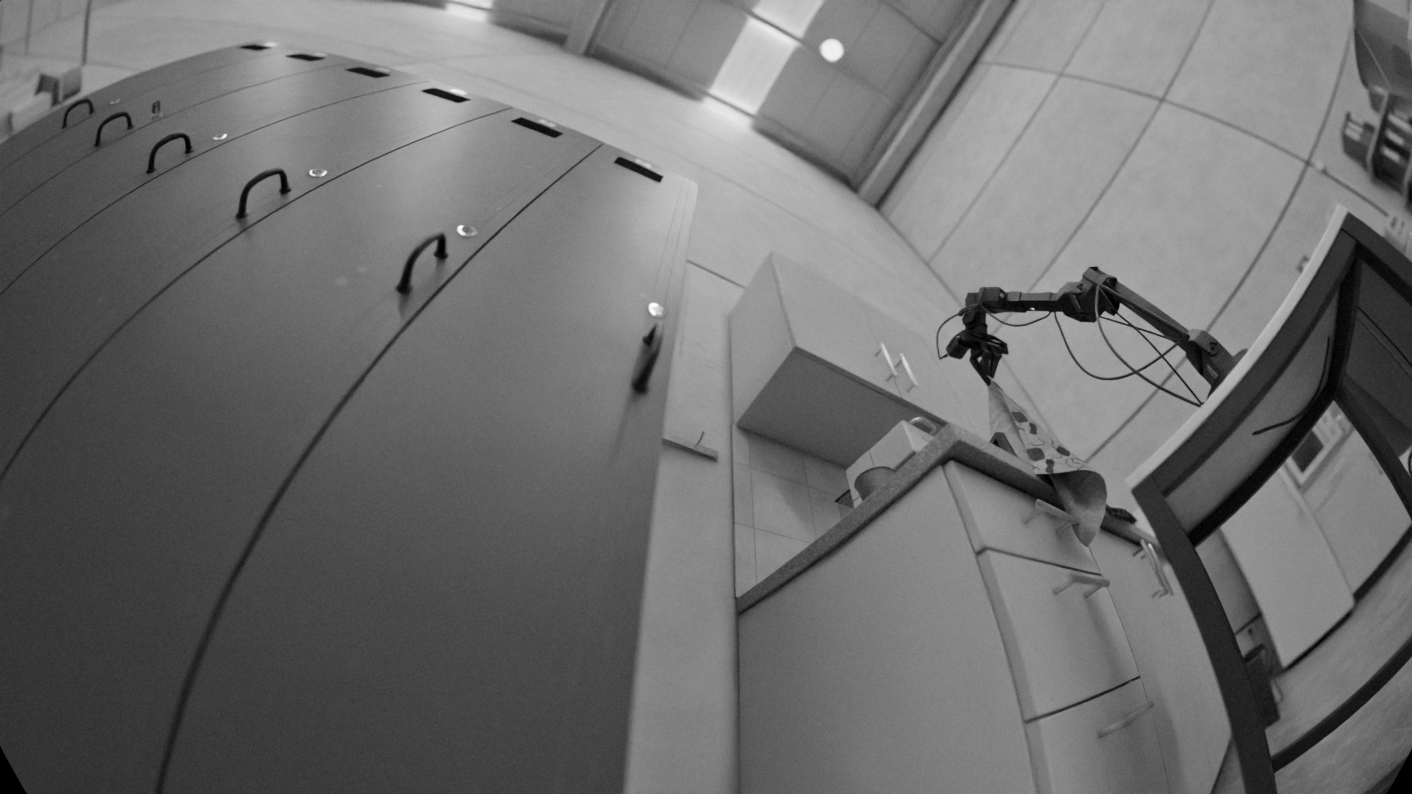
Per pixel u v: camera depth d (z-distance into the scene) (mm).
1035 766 248
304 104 600
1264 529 1038
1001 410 817
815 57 7256
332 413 294
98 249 171
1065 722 283
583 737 229
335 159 527
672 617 826
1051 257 3966
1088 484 608
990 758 295
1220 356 375
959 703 370
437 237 459
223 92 482
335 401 302
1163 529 296
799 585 754
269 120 505
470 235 557
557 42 7077
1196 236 2238
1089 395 3132
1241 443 318
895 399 1281
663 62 7425
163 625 107
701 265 2086
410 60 2729
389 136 656
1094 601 487
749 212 3195
